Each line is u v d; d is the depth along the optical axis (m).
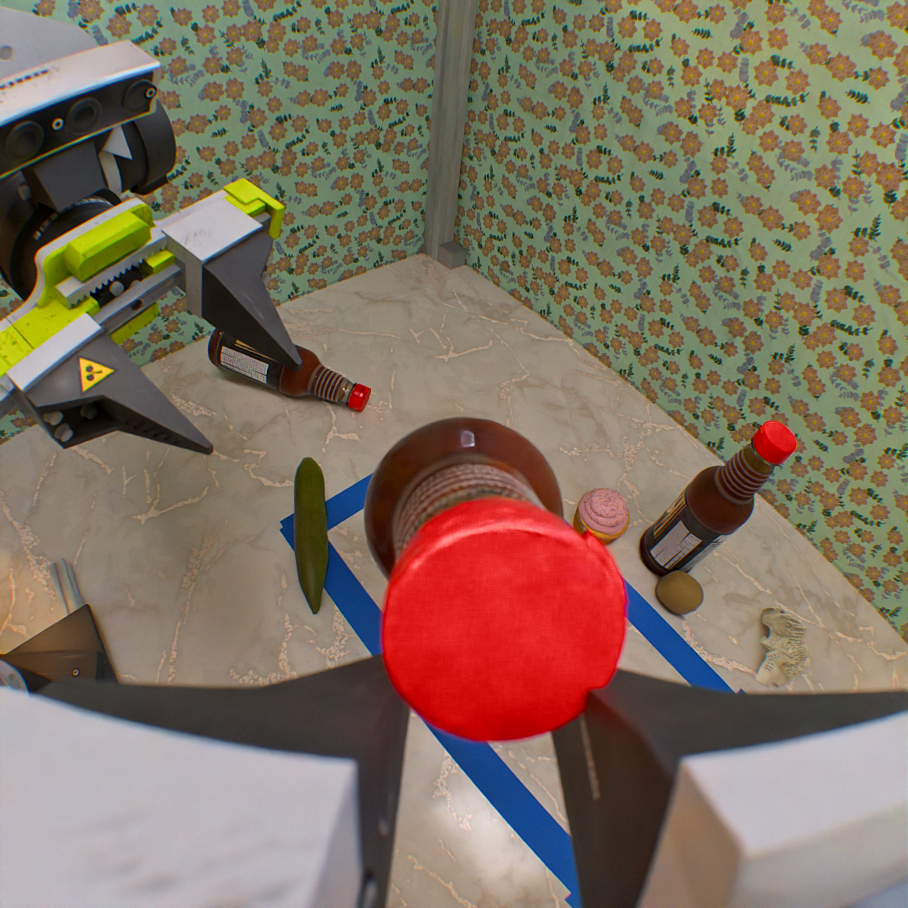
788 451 0.316
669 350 0.583
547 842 0.332
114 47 0.119
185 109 0.423
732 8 0.290
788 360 0.452
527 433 0.598
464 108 0.617
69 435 0.152
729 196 0.413
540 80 0.502
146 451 0.541
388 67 0.534
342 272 0.761
